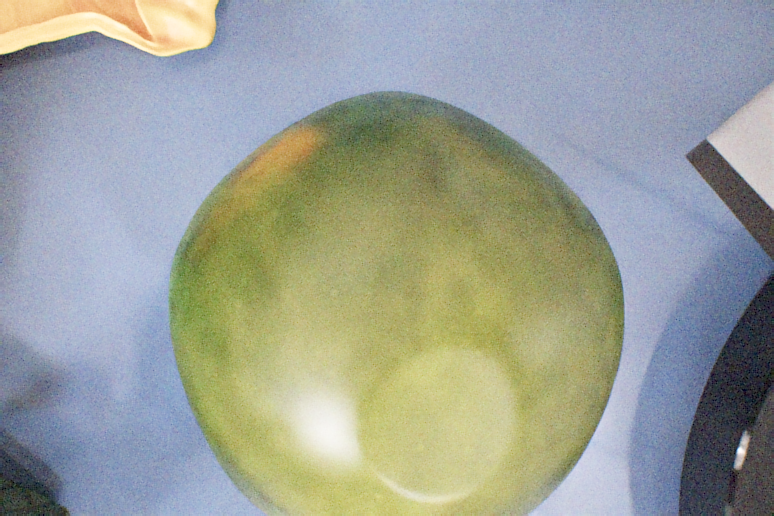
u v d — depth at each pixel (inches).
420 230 2.95
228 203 3.38
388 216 2.97
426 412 2.87
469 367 2.87
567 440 3.15
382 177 3.07
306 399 2.90
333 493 2.99
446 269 2.90
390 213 2.98
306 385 2.90
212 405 3.21
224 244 3.22
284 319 2.95
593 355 3.17
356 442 2.87
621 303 3.48
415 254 2.91
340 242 2.96
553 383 3.00
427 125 3.28
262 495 3.29
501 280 2.95
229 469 3.39
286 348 2.93
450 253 2.93
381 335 2.84
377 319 2.85
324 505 3.05
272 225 3.11
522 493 3.12
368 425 2.85
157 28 5.01
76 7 5.09
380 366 2.83
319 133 3.39
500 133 3.56
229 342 3.08
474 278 2.91
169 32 5.03
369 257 2.91
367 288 2.88
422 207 2.99
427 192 3.03
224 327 3.10
